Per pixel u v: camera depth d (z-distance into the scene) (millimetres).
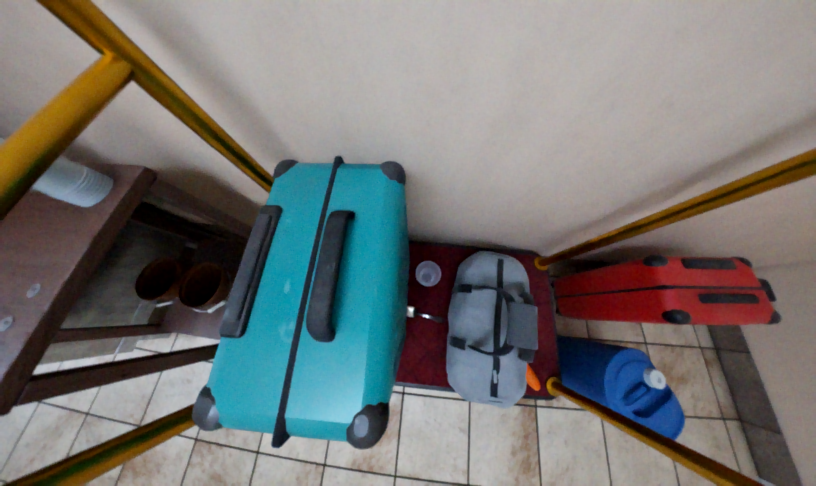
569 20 200
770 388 741
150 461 769
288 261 248
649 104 267
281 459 781
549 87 266
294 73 283
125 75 194
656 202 474
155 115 372
